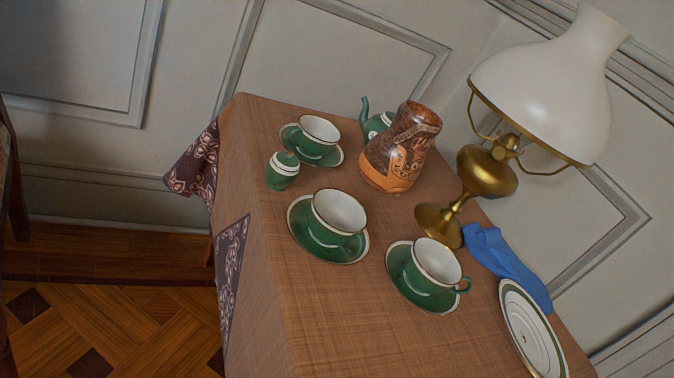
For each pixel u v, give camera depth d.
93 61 0.756
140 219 1.086
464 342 0.525
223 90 0.884
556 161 0.804
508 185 0.607
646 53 0.625
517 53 0.522
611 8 0.713
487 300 0.623
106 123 0.849
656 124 0.622
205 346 0.922
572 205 0.758
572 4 0.797
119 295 0.921
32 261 0.875
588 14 0.474
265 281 0.503
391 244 0.594
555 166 0.805
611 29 0.458
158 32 0.759
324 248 0.543
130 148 0.933
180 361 0.866
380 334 0.474
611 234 0.671
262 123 0.749
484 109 1.008
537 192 0.837
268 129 0.742
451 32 0.967
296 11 0.816
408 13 0.895
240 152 0.701
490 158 0.628
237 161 0.713
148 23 0.731
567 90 0.469
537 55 0.501
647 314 0.593
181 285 1.024
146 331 0.884
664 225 0.592
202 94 0.891
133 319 0.891
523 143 0.887
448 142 1.116
